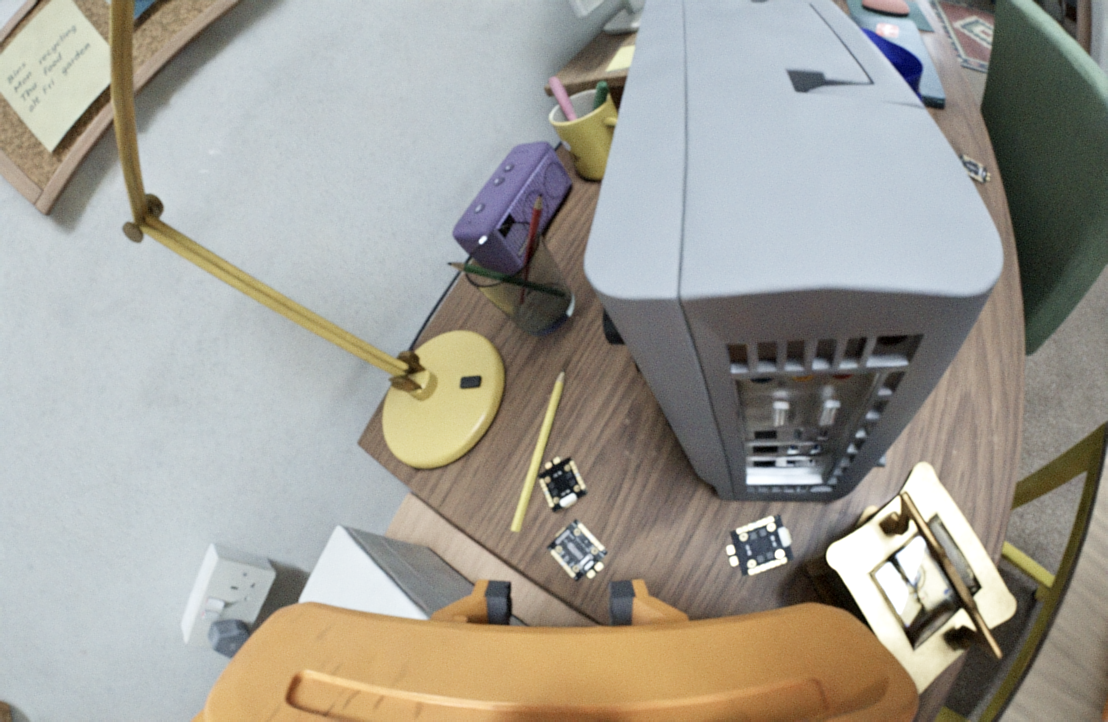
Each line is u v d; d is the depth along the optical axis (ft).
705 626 0.378
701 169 0.352
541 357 1.362
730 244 0.300
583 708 0.282
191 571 1.181
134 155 0.547
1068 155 0.468
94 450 0.850
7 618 0.448
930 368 0.295
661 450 1.041
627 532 0.980
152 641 1.021
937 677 0.475
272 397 1.367
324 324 1.108
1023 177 0.799
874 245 0.248
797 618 0.361
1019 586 1.515
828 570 0.512
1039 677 0.395
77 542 0.789
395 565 1.222
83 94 0.510
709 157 0.355
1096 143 0.305
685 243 0.320
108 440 0.891
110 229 0.773
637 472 1.043
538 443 1.188
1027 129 0.690
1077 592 0.430
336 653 0.327
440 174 1.660
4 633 0.410
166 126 0.806
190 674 1.158
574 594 0.960
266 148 1.094
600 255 0.355
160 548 1.072
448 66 1.494
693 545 0.894
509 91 1.777
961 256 0.217
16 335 0.570
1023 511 1.737
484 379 1.346
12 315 0.547
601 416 1.165
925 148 0.269
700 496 0.941
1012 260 0.724
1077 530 0.553
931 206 0.243
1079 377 1.702
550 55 1.882
